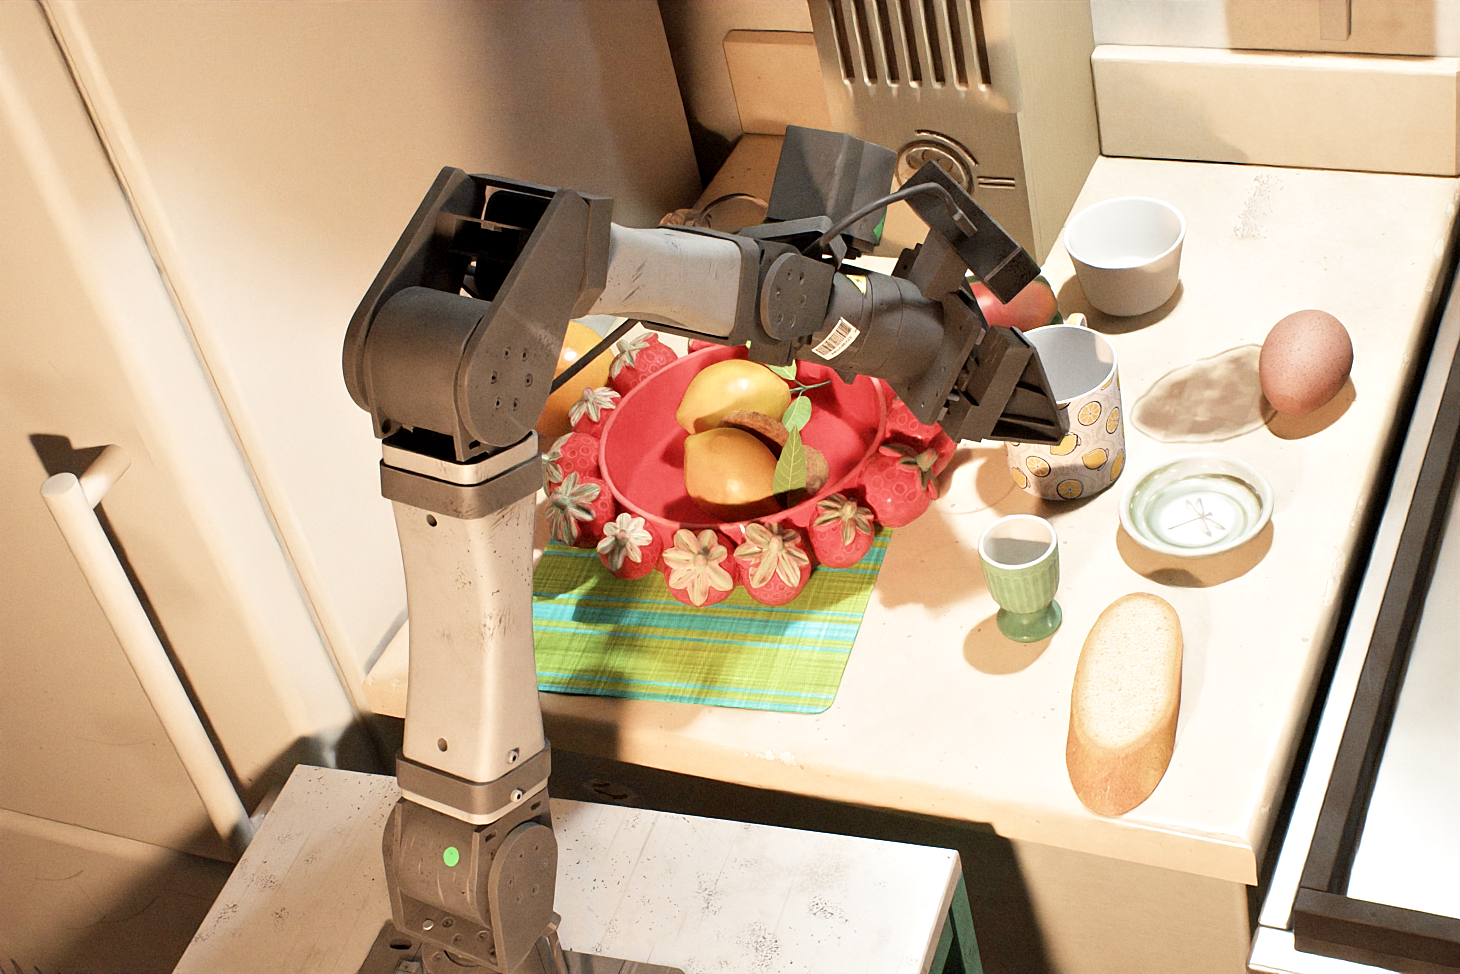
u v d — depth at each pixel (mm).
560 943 1255
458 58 1539
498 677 1098
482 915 1132
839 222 1273
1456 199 1629
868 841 1266
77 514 1301
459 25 1536
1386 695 1313
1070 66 1663
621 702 1408
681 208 1867
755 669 1403
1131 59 1686
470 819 1117
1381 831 1268
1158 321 1587
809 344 1297
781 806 1405
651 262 1136
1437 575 1408
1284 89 1650
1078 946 1377
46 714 1596
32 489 1407
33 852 1756
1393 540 1424
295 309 1407
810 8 1587
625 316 1150
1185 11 1665
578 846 1307
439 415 1037
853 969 1201
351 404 1473
